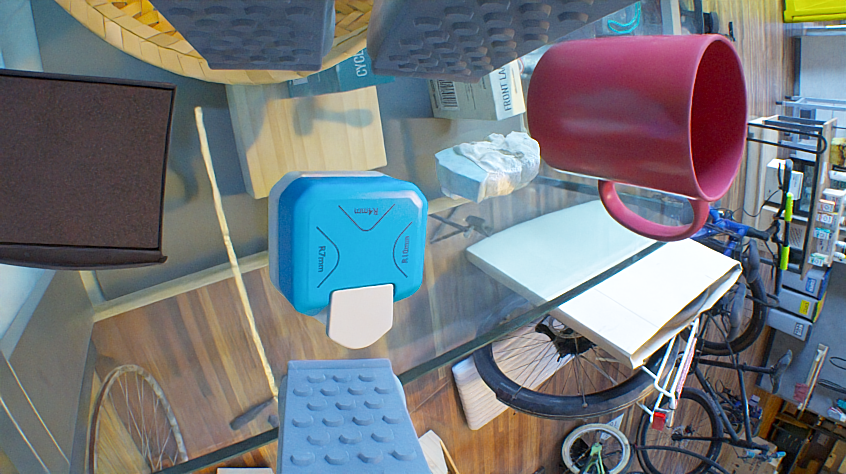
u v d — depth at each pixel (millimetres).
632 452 2062
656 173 191
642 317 1129
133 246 150
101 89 131
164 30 140
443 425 1733
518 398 1244
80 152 132
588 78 204
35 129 121
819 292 3736
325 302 169
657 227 255
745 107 198
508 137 217
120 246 148
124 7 131
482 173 199
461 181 202
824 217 2418
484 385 1721
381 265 177
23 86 115
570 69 215
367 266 174
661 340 1162
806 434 7211
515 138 217
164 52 140
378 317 183
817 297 3766
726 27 2316
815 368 4176
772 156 2864
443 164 207
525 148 209
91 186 137
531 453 2141
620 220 269
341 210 163
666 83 169
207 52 55
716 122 216
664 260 1359
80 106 128
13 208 122
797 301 4006
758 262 1412
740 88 195
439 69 66
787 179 1420
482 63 60
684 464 3984
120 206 145
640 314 1140
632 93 183
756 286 1835
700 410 3662
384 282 180
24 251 127
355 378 73
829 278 3891
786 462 8097
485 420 1788
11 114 115
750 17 2524
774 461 5056
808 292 3864
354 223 167
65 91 124
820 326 4073
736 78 193
